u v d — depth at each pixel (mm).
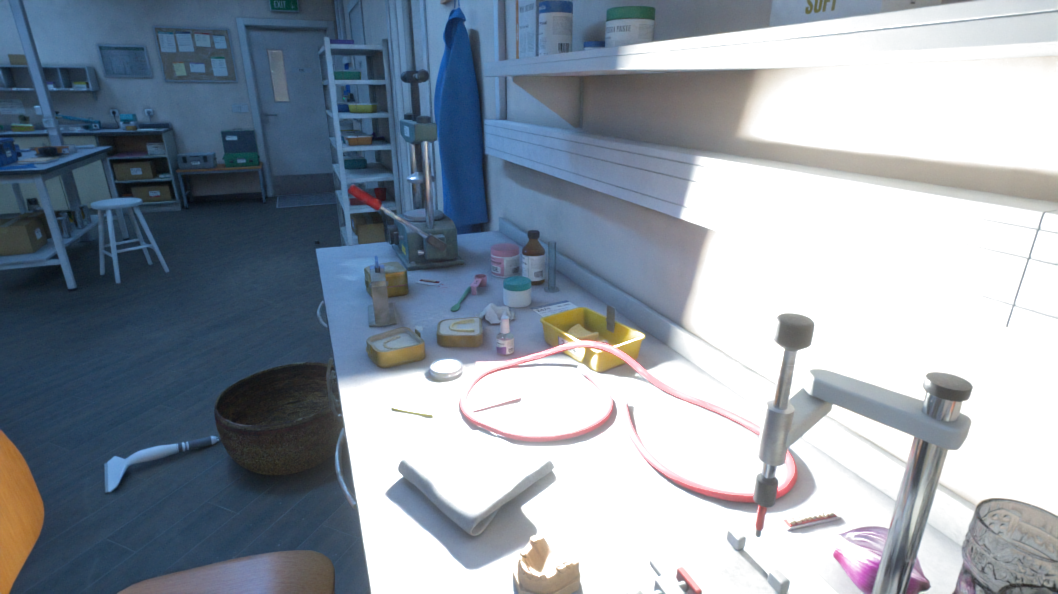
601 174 1207
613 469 769
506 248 1534
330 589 1039
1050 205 522
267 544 1761
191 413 2469
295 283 4088
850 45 473
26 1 5865
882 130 681
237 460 2018
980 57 533
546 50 1198
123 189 6584
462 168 2139
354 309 1325
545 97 1336
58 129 4899
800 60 549
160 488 2011
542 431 854
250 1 6562
